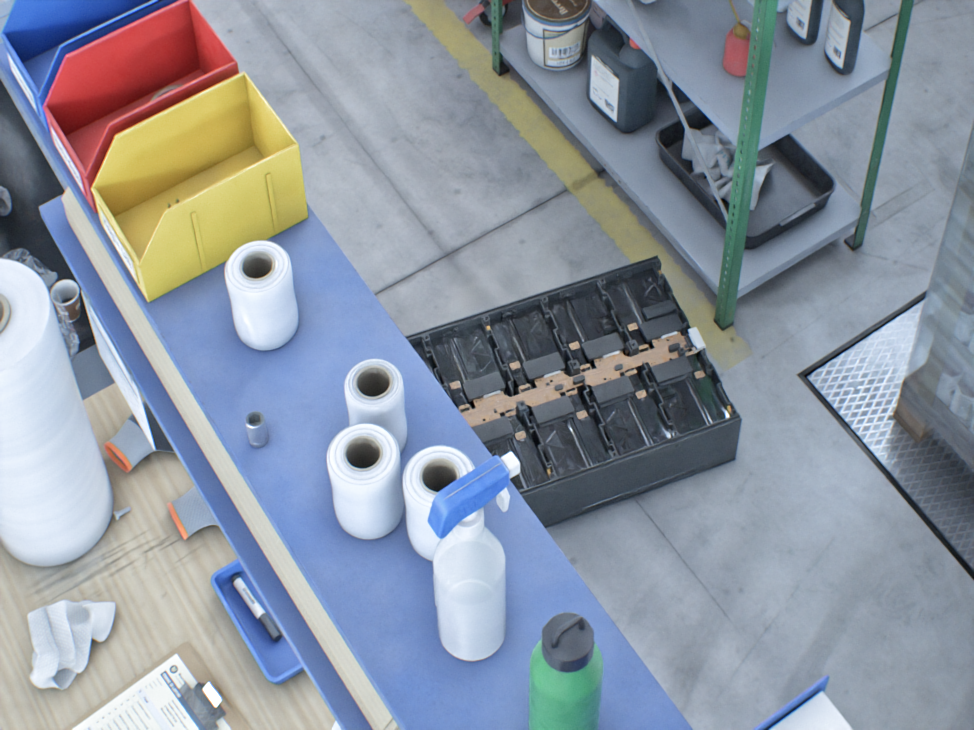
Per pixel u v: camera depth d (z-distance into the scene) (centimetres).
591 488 382.6
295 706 262.1
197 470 225.9
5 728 259.1
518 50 465.0
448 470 176.5
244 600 273.2
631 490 390.0
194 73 225.0
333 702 205.4
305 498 185.1
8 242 323.2
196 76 224.7
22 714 260.6
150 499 285.2
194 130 208.5
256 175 198.9
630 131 444.7
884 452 399.0
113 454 290.2
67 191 249.0
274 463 187.8
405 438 187.5
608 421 388.4
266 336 194.9
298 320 198.6
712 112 379.9
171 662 266.3
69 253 249.3
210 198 196.6
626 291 410.7
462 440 189.5
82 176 207.6
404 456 188.3
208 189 195.6
